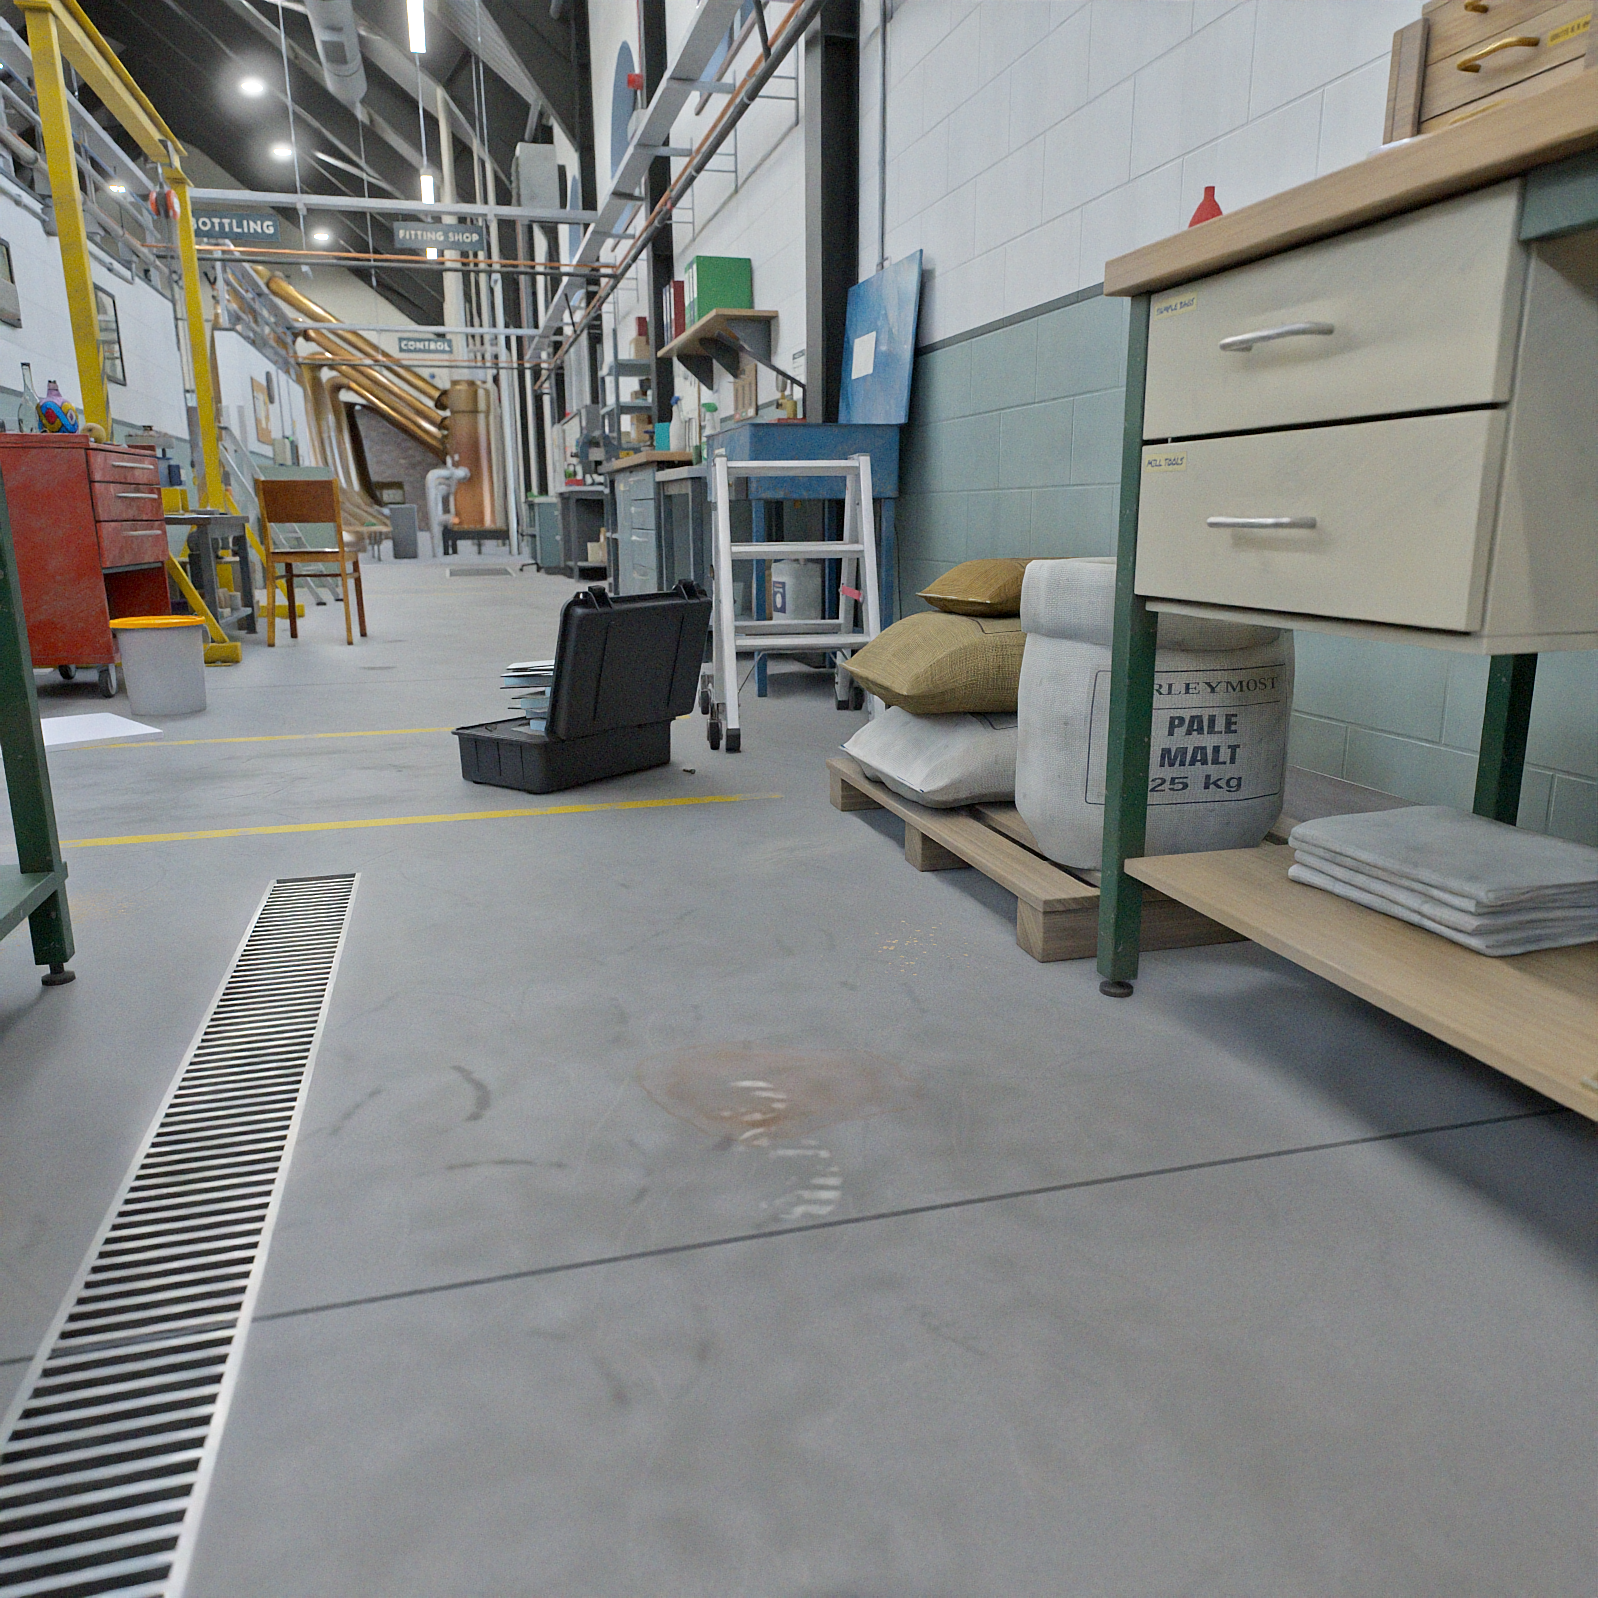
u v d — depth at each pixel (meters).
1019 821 2.127
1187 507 1.369
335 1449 0.852
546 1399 0.896
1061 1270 1.039
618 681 2.781
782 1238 1.088
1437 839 1.382
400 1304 1.005
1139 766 1.547
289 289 19.249
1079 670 1.757
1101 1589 0.737
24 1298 1.022
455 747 3.389
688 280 6.411
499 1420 0.876
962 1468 0.828
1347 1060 1.427
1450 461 1.010
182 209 7.027
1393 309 1.059
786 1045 1.478
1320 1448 0.844
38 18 4.647
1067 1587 0.738
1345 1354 0.936
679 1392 0.901
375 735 3.586
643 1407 0.886
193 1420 0.888
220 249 8.701
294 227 35.908
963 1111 1.313
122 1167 1.223
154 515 4.712
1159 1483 0.815
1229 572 1.303
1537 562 1.008
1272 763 1.806
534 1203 1.147
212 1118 1.326
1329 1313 0.983
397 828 2.521
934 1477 0.821
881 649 2.330
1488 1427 0.864
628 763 2.992
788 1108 1.323
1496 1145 1.238
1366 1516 0.789
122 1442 0.878
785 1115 1.308
